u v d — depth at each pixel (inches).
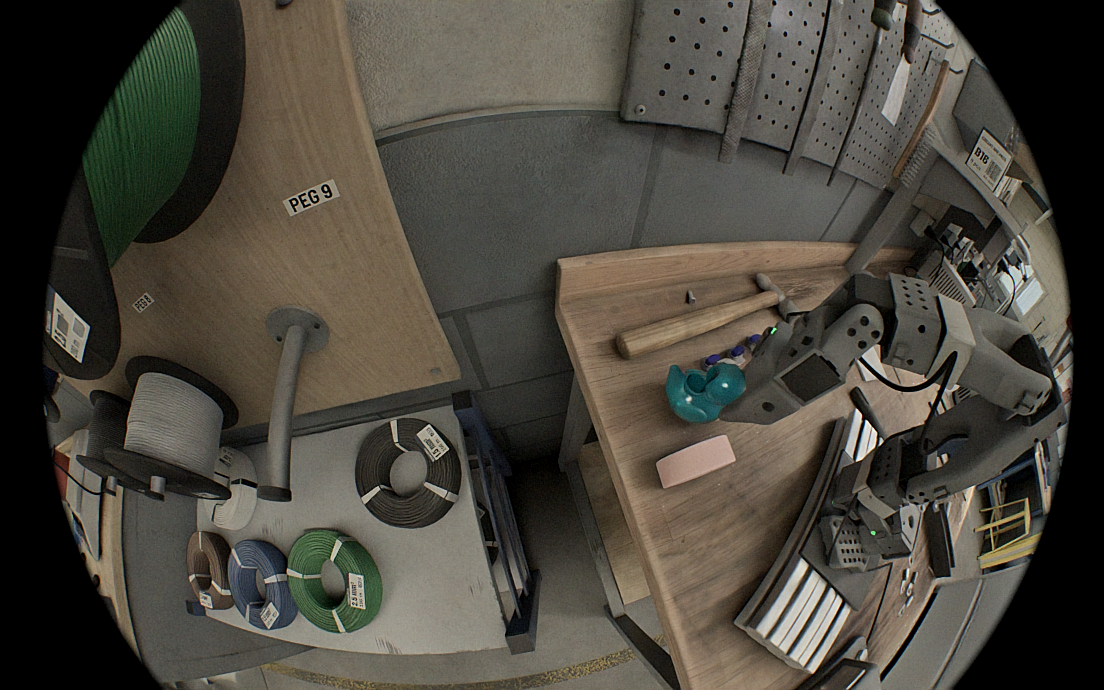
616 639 30.53
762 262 16.26
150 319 5.21
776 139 8.91
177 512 12.33
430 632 13.15
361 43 4.03
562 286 13.80
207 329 7.69
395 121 6.44
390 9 3.53
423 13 3.98
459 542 16.74
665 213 12.53
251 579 11.46
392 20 3.83
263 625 8.93
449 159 8.16
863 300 4.01
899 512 5.02
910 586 5.70
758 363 7.12
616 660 28.58
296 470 17.75
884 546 5.29
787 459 10.85
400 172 7.91
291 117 4.29
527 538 38.70
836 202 13.62
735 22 4.66
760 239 15.57
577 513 40.91
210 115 2.19
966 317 2.22
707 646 6.94
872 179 11.11
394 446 17.98
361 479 16.36
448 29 4.63
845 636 5.65
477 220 10.52
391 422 18.58
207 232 5.07
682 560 8.93
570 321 14.32
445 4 3.95
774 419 6.84
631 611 32.90
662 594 8.29
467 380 20.08
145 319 4.98
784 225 14.85
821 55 4.02
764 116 7.94
